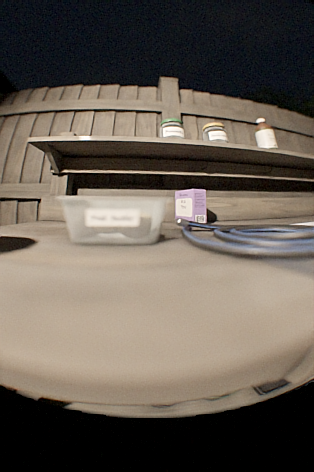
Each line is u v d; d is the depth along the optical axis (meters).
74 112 0.685
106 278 0.107
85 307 0.068
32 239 0.215
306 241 0.140
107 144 0.447
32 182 0.619
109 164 0.538
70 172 0.522
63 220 0.494
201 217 0.417
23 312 0.054
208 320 0.058
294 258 0.117
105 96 0.719
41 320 0.051
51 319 0.053
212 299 0.077
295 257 0.116
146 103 0.702
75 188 0.611
